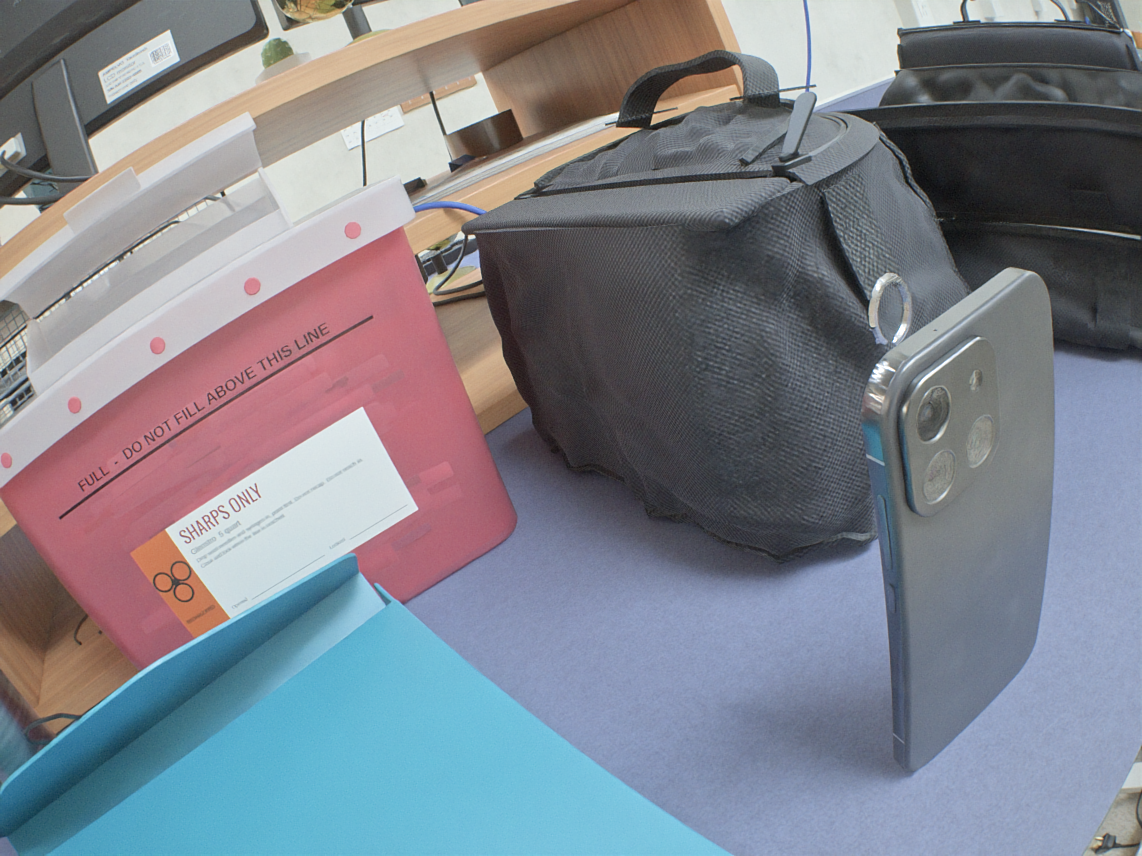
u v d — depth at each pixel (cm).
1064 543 23.9
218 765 25.0
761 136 27.0
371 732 24.6
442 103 313.9
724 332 25.4
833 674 24.6
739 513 28.7
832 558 30.1
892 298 27.2
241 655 32.3
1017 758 17.3
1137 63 34.8
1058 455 28.3
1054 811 14.6
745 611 29.6
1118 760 14.4
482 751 22.1
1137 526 22.0
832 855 17.9
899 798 18.6
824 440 26.1
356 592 36.4
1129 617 18.8
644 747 25.2
